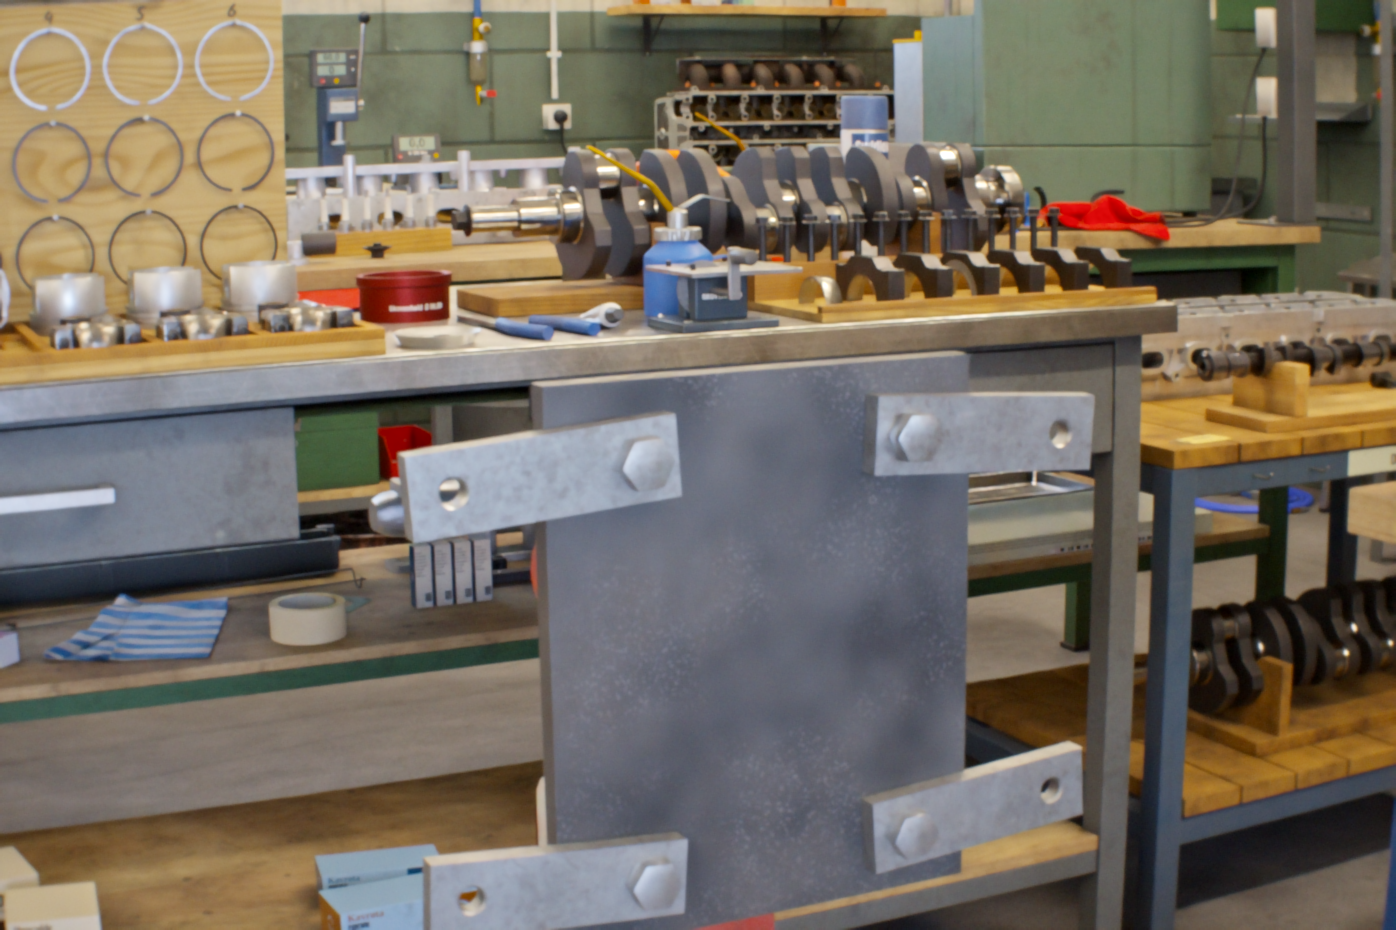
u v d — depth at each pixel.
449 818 2.508
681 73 5.157
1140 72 3.420
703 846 0.815
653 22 5.515
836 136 5.270
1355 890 2.685
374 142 5.224
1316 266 5.498
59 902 1.992
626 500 0.765
